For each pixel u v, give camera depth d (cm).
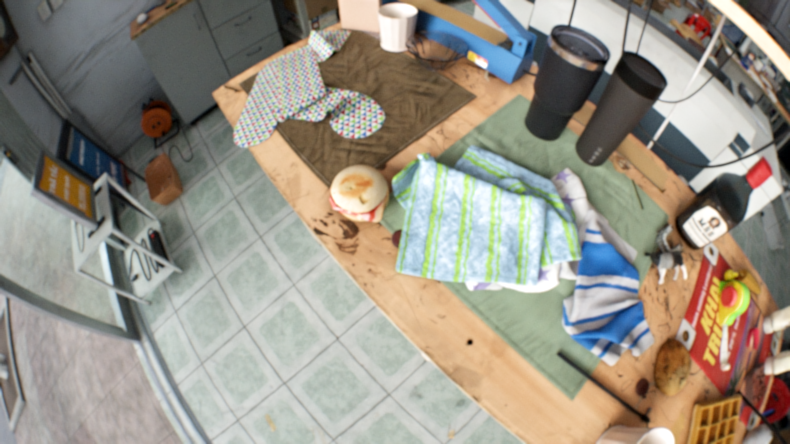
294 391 99.8
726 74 147.0
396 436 93.4
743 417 22.5
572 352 33.8
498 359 33.9
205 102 159.4
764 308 33.1
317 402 98.4
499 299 37.5
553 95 41.2
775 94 123.8
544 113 45.6
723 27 157.9
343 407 98.2
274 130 50.7
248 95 55.6
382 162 47.4
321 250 129.2
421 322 36.1
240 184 144.7
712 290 36.6
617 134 39.7
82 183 72.0
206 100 159.1
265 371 102.6
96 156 95.2
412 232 40.9
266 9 147.6
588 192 45.8
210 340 106.1
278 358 105.8
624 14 54.3
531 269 36.7
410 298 37.6
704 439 22.2
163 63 118.9
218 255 125.5
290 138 49.6
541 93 43.0
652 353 32.7
